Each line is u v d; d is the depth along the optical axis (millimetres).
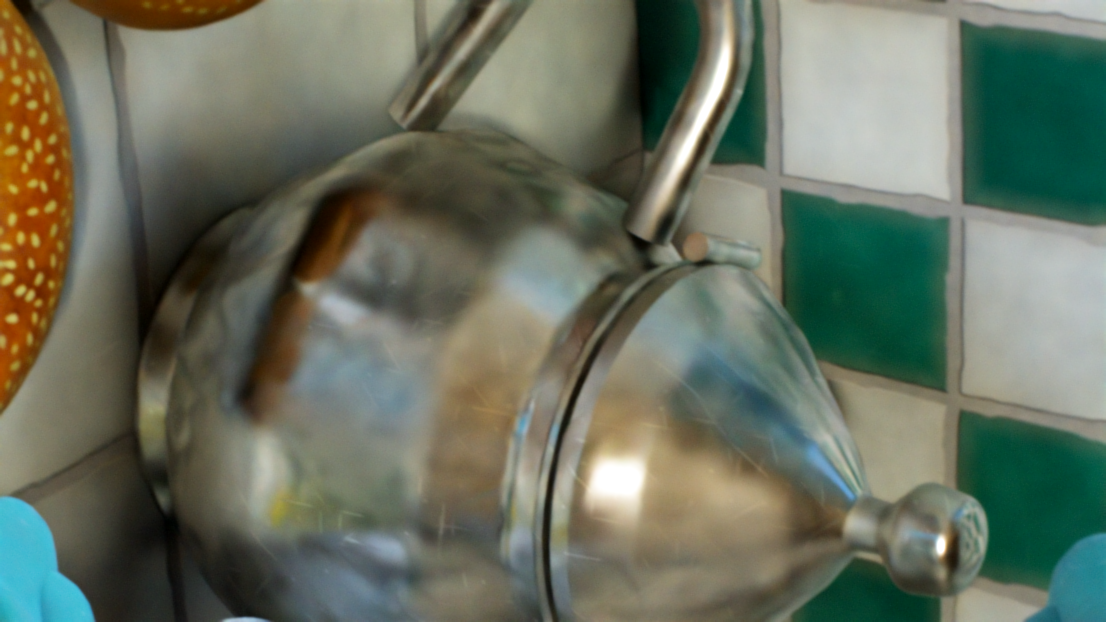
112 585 597
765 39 696
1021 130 664
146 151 577
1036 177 667
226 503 549
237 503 547
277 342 541
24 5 539
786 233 716
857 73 685
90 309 573
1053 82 654
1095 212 661
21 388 561
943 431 711
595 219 557
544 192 557
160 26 538
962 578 523
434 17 648
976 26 660
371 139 638
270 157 610
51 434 572
